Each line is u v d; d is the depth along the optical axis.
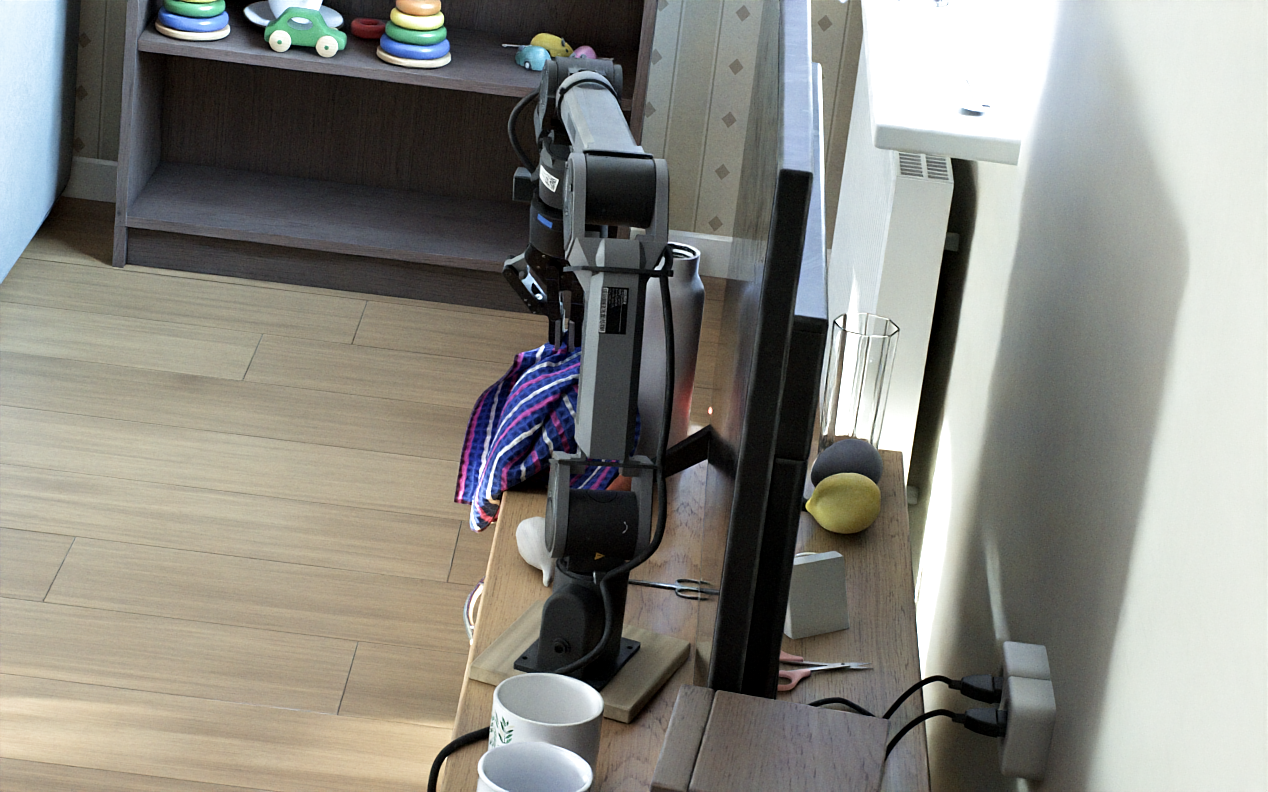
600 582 2.678
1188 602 1.970
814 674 2.781
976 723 2.507
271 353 4.702
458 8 5.071
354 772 3.573
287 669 3.784
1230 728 1.792
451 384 4.670
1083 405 2.538
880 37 3.516
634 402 2.668
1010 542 2.900
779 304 2.141
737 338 2.539
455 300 4.973
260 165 5.184
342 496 4.260
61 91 4.967
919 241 3.579
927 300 3.604
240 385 4.576
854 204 4.204
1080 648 2.394
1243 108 1.991
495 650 2.722
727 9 5.073
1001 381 3.131
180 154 5.183
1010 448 2.989
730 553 2.211
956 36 3.556
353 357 4.724
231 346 4.710
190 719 3.643
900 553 3.039
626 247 2.650
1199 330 2.051
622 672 2.711
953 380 3.608
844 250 4.299
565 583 2.688
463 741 2.586
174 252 4.966
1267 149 1.895
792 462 2.336
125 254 4.962
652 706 2.691
